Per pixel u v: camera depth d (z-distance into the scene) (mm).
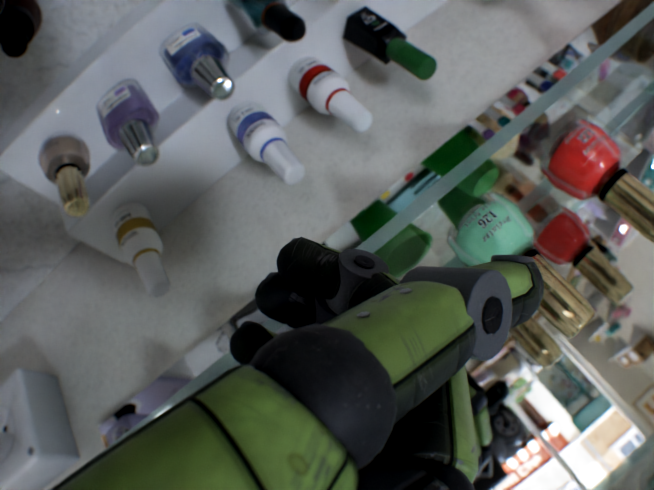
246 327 134
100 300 354
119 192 307
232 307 301
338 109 286
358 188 303
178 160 318
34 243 362
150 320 324
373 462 59
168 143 303
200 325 305
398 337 61
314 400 51
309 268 115
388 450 72
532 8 312
